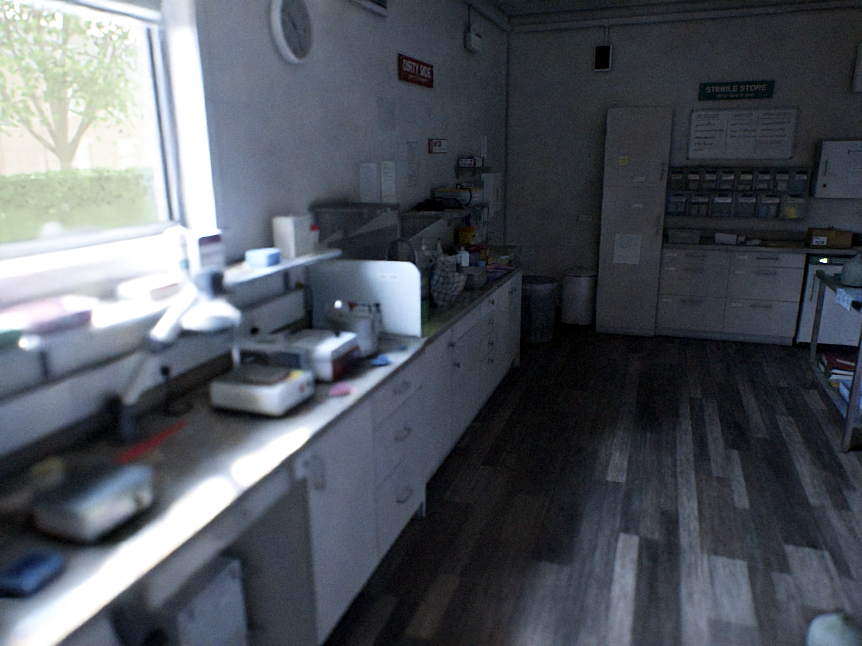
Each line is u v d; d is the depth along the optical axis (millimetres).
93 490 1486
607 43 6139
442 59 4700
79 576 1337
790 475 3556
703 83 5938
